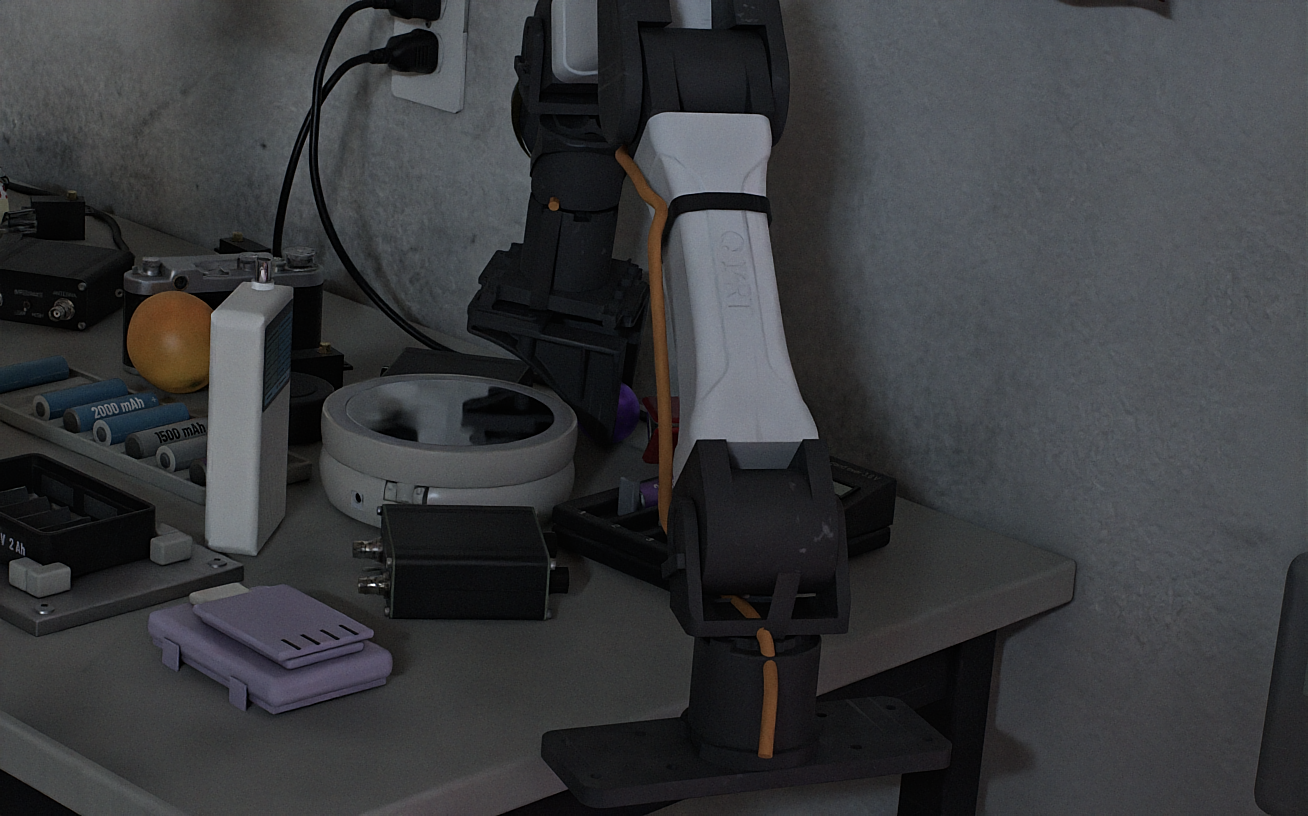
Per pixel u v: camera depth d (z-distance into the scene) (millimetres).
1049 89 1751
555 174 1834
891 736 1493
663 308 1494
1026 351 1797
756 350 1477
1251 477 1702
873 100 1844
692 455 1451
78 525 1611
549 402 1824
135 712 1480
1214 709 1749
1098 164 1736
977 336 1821
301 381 1914
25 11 2449
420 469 1724
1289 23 1632
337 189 2215
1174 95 1691
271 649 1484
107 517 1675
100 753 1432
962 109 1798
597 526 1709
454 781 1432
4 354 2024
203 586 1637
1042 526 1813
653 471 1889
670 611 1662
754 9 1573
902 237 1848
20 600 1582
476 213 2114
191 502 1773
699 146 1529
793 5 1875
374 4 2060
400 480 1730
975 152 1797
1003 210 1790
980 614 1726
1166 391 1732
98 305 2100
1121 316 1745
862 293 1879
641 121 1553
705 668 1444
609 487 1853
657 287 1496
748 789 1442
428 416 1782
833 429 1917
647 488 1753
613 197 1850
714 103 1553
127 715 1476
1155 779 1789
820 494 1443
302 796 1403
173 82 2329
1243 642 1727
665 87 1538
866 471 1774
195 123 2319
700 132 1533
